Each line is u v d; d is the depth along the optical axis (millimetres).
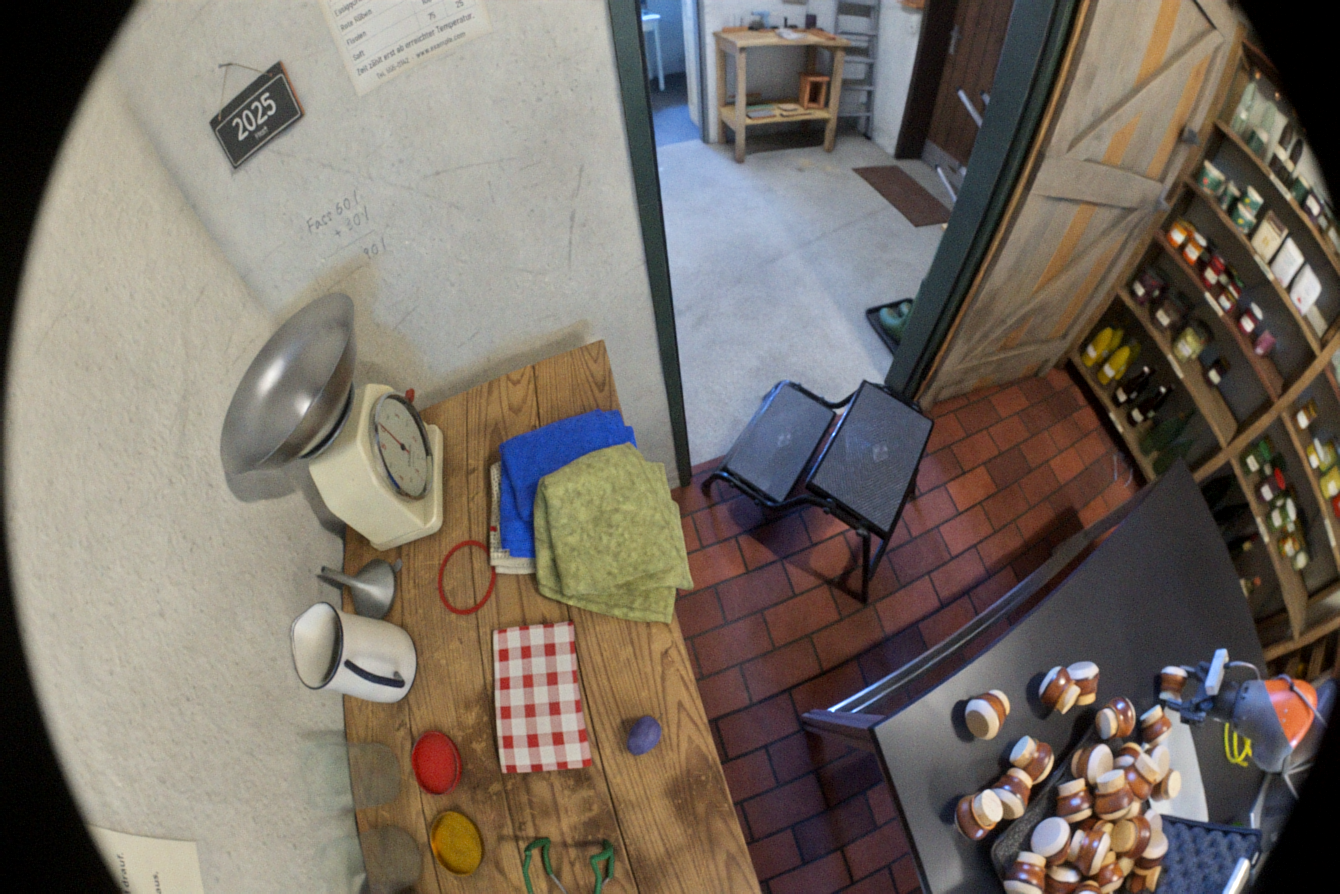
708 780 425
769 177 2601
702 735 451
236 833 205
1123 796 307
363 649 405
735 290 2038
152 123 170
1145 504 652
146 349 241
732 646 1286
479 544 582
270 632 394
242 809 232
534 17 377
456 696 481
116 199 151
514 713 460
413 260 584
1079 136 631
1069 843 339
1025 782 428
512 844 390
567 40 417
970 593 1272
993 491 1439
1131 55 414
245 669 328
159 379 265
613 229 690
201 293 341
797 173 2623
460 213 560
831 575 1364
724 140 2886
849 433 1148
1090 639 553
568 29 405
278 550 455
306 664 370
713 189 2546
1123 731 394
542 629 513
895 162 2734
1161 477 691
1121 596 574
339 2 248
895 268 2080
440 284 642
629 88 493
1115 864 273
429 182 499
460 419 698
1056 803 413
